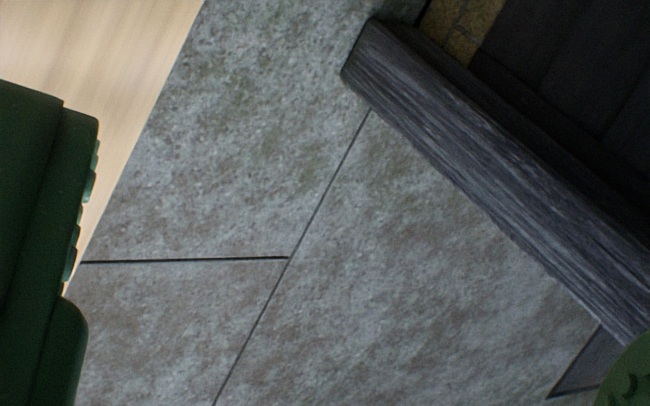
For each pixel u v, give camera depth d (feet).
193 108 5.314
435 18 5.839
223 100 5.405
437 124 5.240
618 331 4.453
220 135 5.561
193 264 6.138
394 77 5.469
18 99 0.255
